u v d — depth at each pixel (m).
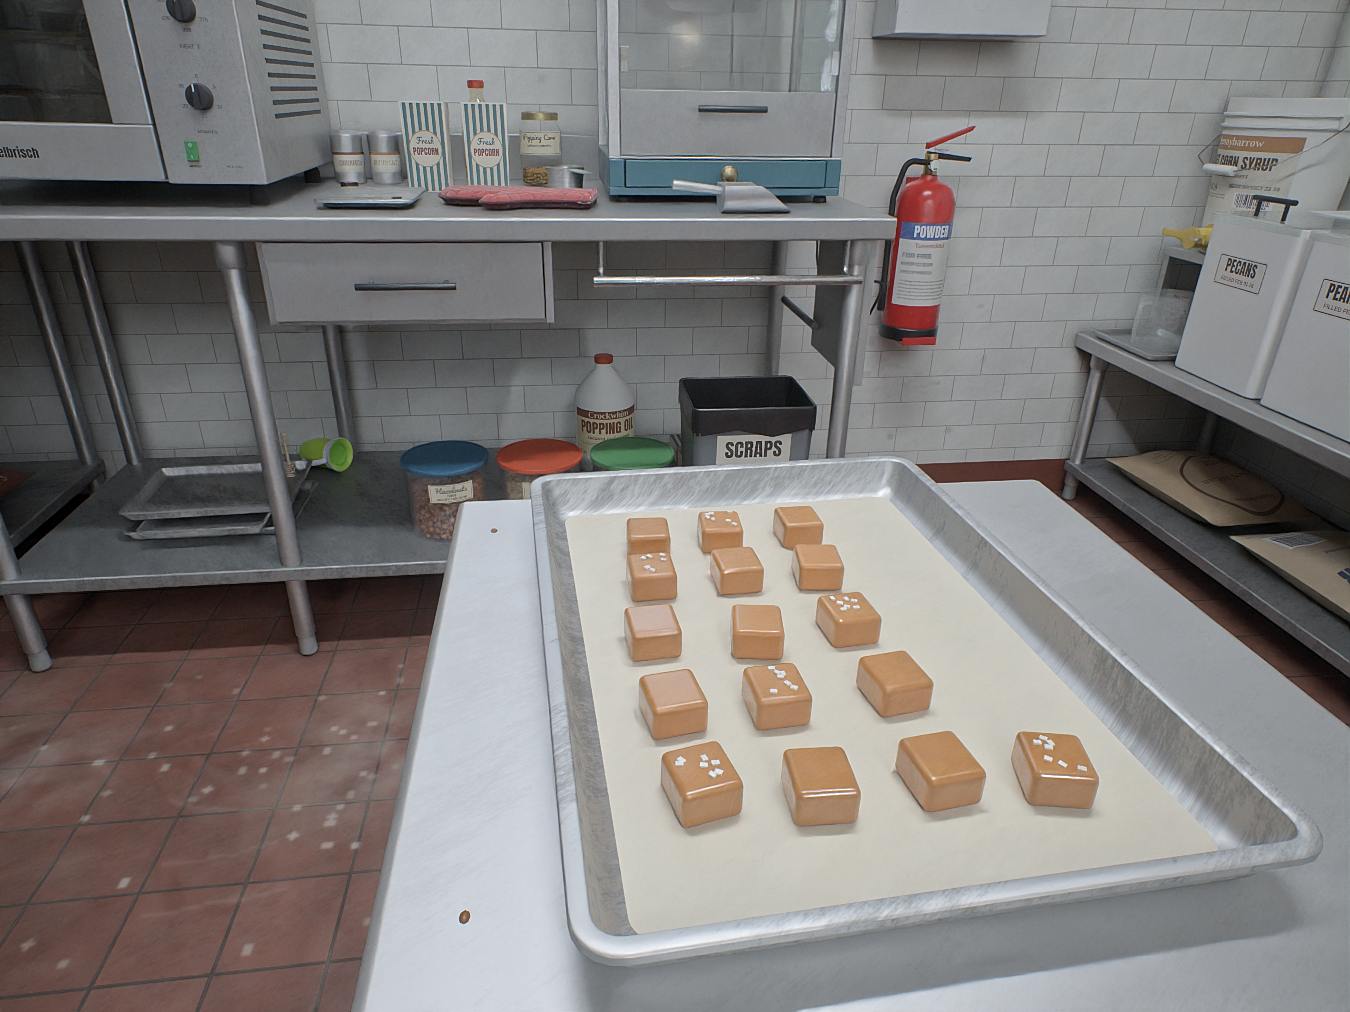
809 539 0.498
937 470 2.606
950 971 0.266
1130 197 2.323
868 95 2.128
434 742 0.354
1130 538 2.413
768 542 0.506
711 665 0.397
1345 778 0.345
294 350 2.214
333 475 2.168
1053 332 2.462
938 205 2.096
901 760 0.330
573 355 2.312
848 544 0.505
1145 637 0.432
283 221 1.440
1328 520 2.286
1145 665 0.410
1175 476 2.295
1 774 1.528
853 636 0.408
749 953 0.270
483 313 1.564
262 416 1.616
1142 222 2.357
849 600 0.420
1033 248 2.349
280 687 1.756
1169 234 2.268
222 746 1.599
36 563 1.752
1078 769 0.317
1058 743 0.330
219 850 1.383
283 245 1.473
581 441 2.183
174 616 1.983
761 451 1.813
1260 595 1.914
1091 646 0.387
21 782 1.512
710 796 0.305
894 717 0.366
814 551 0.464
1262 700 0.388
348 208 1.551
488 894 0.288
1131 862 0.299
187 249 2.082
